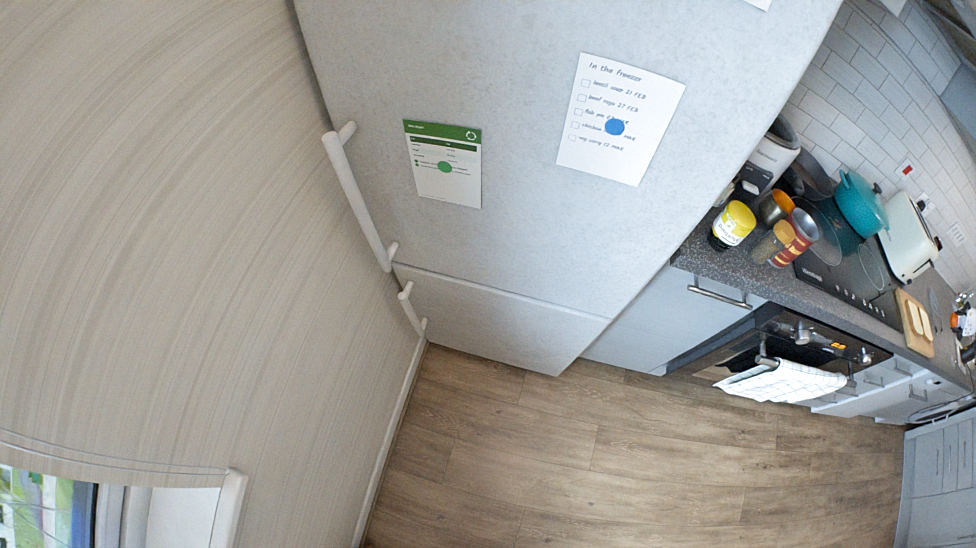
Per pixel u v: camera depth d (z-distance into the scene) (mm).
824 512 929
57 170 73
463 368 1302
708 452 1153
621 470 1131
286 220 409
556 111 313
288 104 331
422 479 1095
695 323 743
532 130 344
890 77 312
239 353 362
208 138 233
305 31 261
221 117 238
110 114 109
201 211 256
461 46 268
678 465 1133
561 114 314
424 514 1033
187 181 225
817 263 507
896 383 621
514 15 228
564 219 464
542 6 214
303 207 439
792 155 430
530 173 404
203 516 289
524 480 1112
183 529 267
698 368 882
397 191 506
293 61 303
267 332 419
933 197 435
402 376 1165
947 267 545
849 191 559
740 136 256
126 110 124
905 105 329
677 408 1246
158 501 276
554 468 1136
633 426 1213
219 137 247
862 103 441
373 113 369
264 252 380
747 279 481
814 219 572
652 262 487
